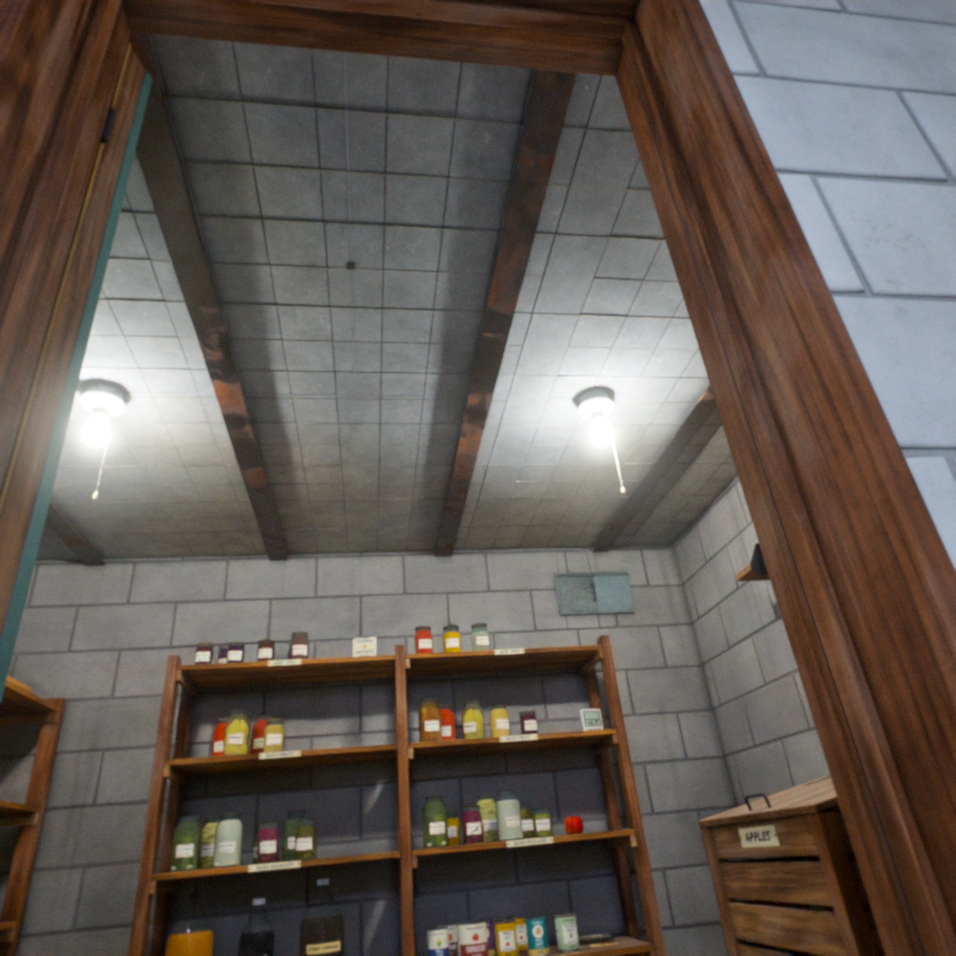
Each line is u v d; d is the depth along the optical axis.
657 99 1.077
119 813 2.639
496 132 1.443
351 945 2.535
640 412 2.430
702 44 0.954
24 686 2.602
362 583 3.224
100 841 2.587
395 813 2.769
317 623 3.102
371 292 1.813
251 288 1.766
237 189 1.510
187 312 1.819
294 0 1.109
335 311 1.863
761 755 2.767
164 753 2.472
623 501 3.053
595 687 3.058
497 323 1.914
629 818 2.609
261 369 2.050
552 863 2.758
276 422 2.296
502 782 2.880
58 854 2.549
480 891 2.675
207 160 1.443
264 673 2.769
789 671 2.580
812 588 0.700
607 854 2.802
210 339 1.871
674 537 3.468
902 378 0.693
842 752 0.678
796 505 0.732
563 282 1.840
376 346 2.003
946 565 0.583
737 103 0.892
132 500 2.669
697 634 3.299
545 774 2.919
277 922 2.539
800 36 1.016
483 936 2.368
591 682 3.067
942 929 0.548
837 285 0.749
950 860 0.553
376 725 2.922
